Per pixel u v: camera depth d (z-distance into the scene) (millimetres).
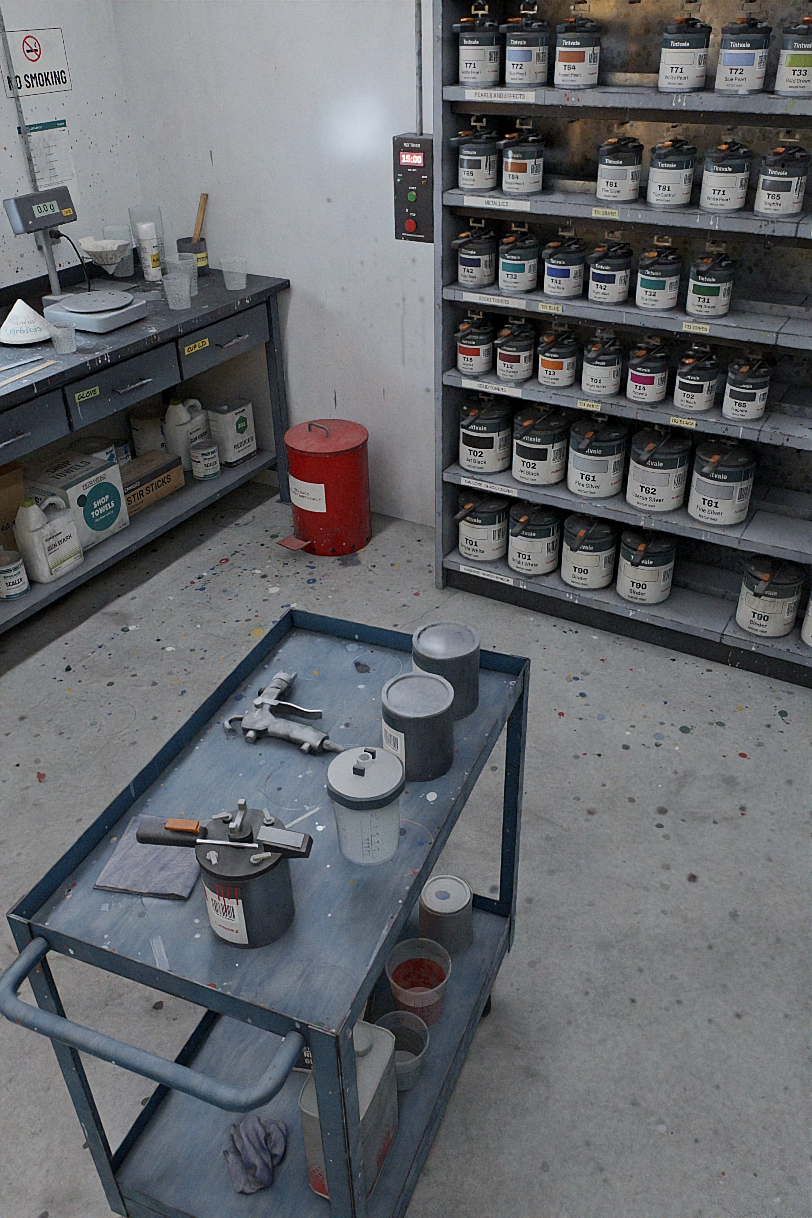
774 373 2943
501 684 1689
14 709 2980
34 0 3240
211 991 1149
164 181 3758
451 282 2971
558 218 2704
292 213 3539
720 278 2556
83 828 2556
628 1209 1745
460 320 3086
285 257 3645
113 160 3686
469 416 3090
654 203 2544
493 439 3156
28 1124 1897
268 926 1230
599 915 2288
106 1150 1586
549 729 2850
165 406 3991
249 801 1462
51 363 2897
